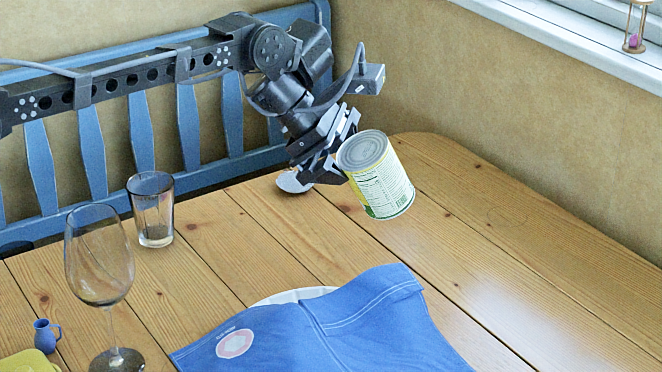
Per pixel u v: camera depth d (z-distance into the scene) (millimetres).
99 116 1897
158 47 1105
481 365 1209
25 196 1884
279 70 1201
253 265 1399
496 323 1280
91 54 1787
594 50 1400
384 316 1220
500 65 1632
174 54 1080
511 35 1586
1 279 1378
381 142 1272
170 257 1419
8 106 959
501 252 1422
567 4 1545
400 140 1728
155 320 1293
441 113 1819
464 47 1701
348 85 1199
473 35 1670
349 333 1211
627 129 1427
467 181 1601
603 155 1485
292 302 1212
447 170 1633
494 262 1400
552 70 1527
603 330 1266
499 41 1616
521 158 1656
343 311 1229
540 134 1596
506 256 1413
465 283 1357
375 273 1247
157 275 1381
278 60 1194
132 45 1823
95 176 1904
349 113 1309
